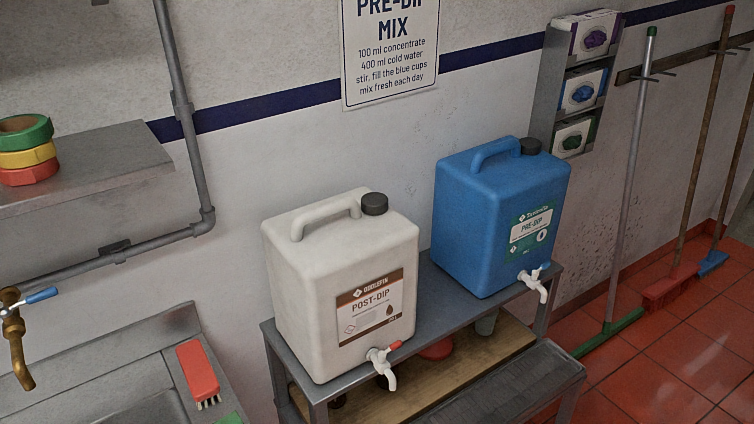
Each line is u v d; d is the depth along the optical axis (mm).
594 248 2301
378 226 1119
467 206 1320
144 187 1016
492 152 1299
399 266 1130
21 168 744
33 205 728
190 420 1056
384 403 1479
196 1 912
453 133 1440
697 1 1827
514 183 1265
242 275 1256
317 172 1238
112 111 919
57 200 743
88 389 1118
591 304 2537
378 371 1177
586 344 2258
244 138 1088
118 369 1162
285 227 1118
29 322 1013
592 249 2294
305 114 1144
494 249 1317
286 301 1153
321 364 1142
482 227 1298
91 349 1103
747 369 2208
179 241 1116
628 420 2011
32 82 831
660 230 2641
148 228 1061
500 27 1352
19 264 952
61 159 819
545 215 1369
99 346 1110
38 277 950
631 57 1759
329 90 1150
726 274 2713
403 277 1156
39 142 746
